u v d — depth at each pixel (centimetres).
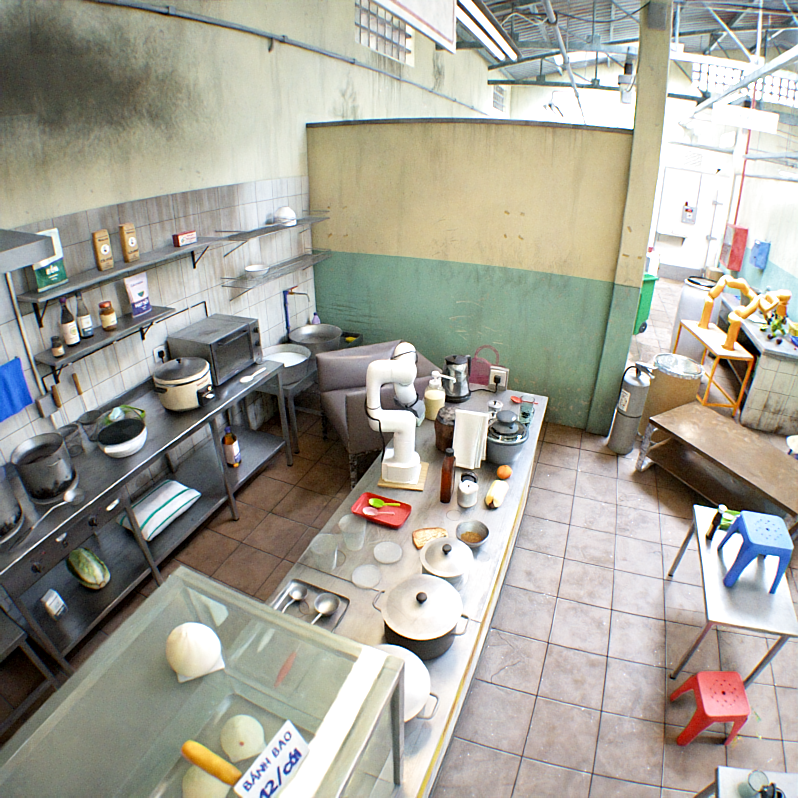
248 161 301.6
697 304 474.8
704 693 153.2
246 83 277.0
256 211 321.9
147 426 228.4
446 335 392.0
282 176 341.0
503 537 158.3
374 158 345.5
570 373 365.7
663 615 217.1
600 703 177.9
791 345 354.3
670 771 145.6
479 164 320.0
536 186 312.6
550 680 190.5
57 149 173.7
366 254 385.6
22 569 145.0
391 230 368.1
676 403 338.3
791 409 357.5
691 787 137.8
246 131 291.3
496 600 217.9
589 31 676.4
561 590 237.3
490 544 155.4
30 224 171.4
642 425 368.3
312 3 311.3
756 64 421.7
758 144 869.7
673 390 335.3
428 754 93.4
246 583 239.3
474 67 735.5
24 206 166.9
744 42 739.9
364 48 400.7
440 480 186.3
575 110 1005.8
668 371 332.7
